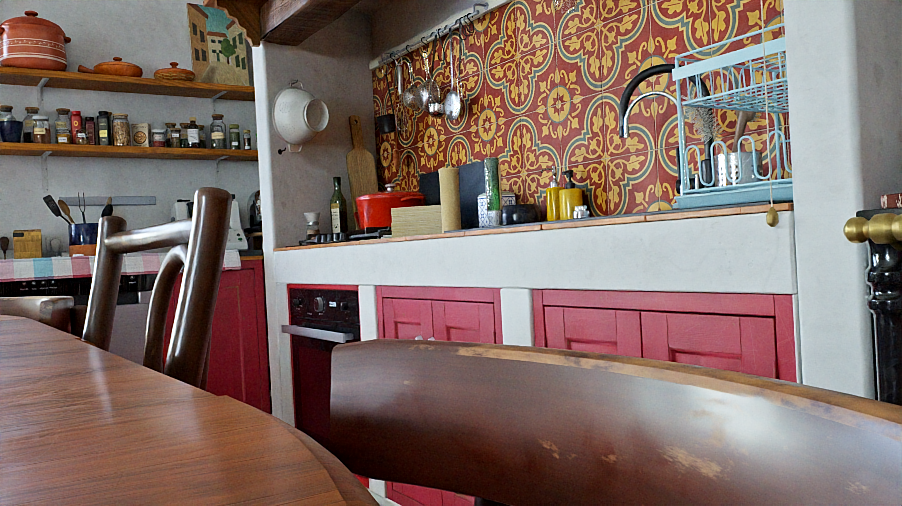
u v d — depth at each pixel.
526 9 2.608
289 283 2.971
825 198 1.105
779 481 0.214
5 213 3.497
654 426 0.265
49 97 3.611
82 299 2.839
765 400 0.222
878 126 1.093
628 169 2.247
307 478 0.233
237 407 0.352
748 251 1.217
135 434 0.307
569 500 0.296
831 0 1.084
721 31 1.955
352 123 3.429
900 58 1.128
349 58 3.463
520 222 2.465
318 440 2.767
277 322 3.069
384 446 0.359
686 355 1.353
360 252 2.395
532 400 0.313
